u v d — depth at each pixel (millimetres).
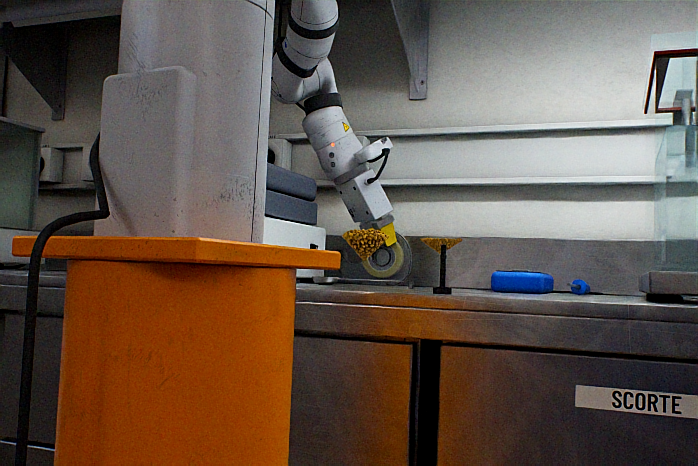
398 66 1281
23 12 1229
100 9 1182
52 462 770
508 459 596
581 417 577
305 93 1096
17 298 786
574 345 569
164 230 369
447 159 1223
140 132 384
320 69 1094
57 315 809
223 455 359
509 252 1166
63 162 1535
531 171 1169
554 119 1174
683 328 541
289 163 1323
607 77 1148
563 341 572
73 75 1559
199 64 384
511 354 602
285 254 392
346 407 652
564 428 582
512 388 599
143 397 349
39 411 782
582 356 581
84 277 367
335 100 1098
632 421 563
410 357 634
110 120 396
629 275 1096
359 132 1267
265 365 380
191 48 383
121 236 354
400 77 1278
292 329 413
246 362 369
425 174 1235
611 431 568
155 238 341
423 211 1243
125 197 385
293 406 671
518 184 1171
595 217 1138
